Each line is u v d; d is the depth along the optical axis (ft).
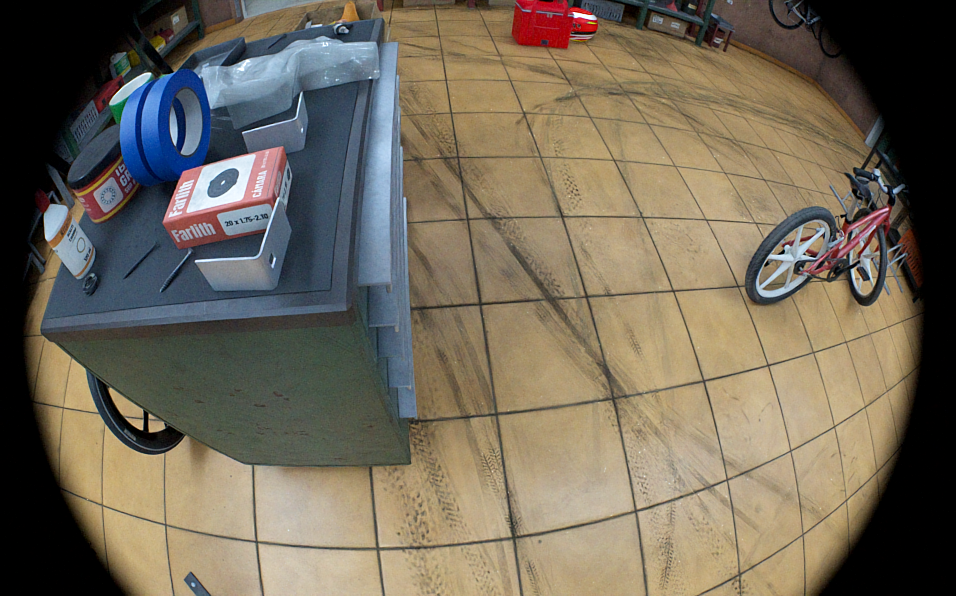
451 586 2.800
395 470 3.295
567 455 3.447
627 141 5.859
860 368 4.026
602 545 3.020
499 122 5.794
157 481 2.884
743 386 3.848
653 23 9.403
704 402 3.745
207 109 1.200
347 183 1.187
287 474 3.169
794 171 6.372
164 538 2.590
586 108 6.255
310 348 1.160
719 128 6.629
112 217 1.089
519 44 7.454
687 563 2.882
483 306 4.163
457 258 4.443
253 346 1.113
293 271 1.011
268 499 3.025
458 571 2.876
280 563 2.732
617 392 3.775
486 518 3.132
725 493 3.235
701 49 9.446
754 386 3.852
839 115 10.207
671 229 4.935
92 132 4.791
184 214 0.937
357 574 2.783
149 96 0.851
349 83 1.504
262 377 1.311
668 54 8.481
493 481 3.303
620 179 5.338
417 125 5.646
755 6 9.066
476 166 5.223
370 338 1.393
